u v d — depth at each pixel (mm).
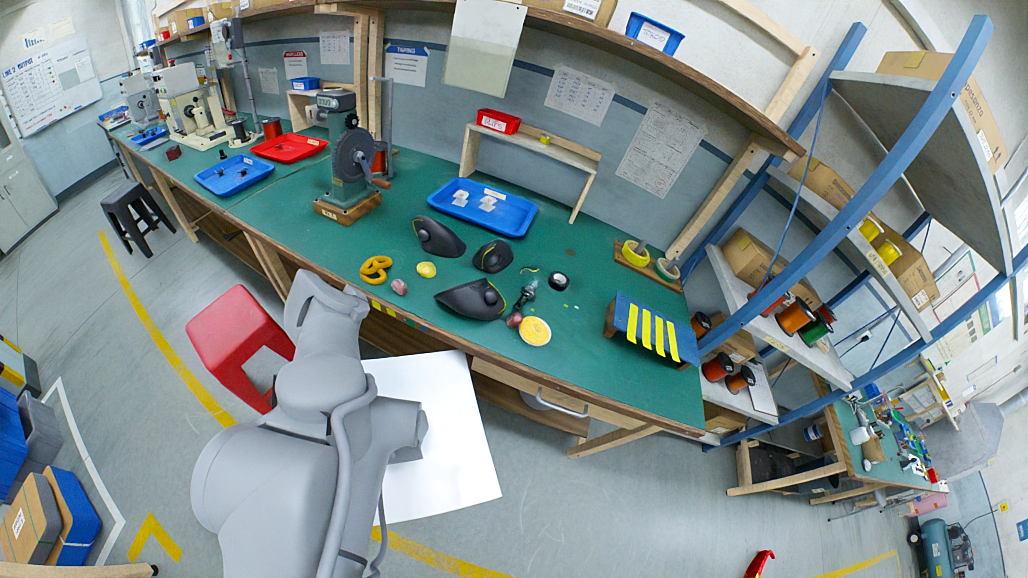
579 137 809
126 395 470
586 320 615
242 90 919
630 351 589
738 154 628
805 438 1209
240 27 445
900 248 347
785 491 996
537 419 1033
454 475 374
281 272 767
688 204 833
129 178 1140
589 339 580
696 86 462
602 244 868
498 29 445
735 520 946
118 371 489
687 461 1157
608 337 595
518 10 405
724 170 703
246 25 624
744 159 610
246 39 683
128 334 603
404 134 970
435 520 768
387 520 297
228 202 530
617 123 736
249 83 645
